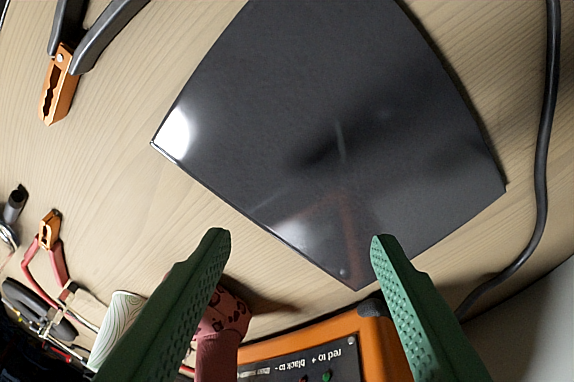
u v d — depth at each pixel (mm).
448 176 159
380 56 122
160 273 257
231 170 168
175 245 228
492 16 105
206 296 95
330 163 161
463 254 216
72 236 240
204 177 172
